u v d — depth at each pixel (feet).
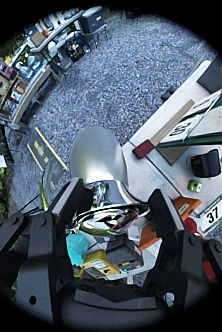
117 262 0.944
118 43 2.966
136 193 1.157
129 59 2.986
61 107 4.254
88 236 1.426
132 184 1.167
